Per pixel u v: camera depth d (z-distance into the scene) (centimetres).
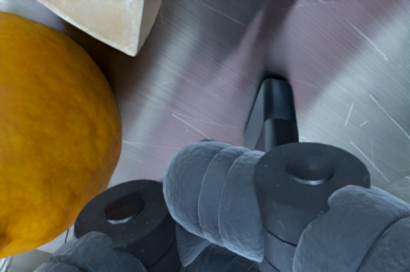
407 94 11.8
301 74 11.5
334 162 5.5
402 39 10.2
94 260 5.8
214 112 13.1
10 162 7.0
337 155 5.7
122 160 15.9
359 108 12.5
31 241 8.4
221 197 5.7
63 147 8.0
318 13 9.7
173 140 14.6
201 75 11.8
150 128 14.1
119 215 6.9
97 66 10.6
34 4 10.1
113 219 6.8
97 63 11.6
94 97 9.1
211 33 10.5
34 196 7.6
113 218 6.9
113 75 12.0
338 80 11.6
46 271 5.7
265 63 11.2
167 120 13.6
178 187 6.3
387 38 10.2
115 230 6.6
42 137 7.5
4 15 8.3
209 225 5.9
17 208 7.4
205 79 11.9
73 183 8.4
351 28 10.0
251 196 5.4
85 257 5.8
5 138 7.0
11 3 10.1
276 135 9.5
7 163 7.0
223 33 10.4
